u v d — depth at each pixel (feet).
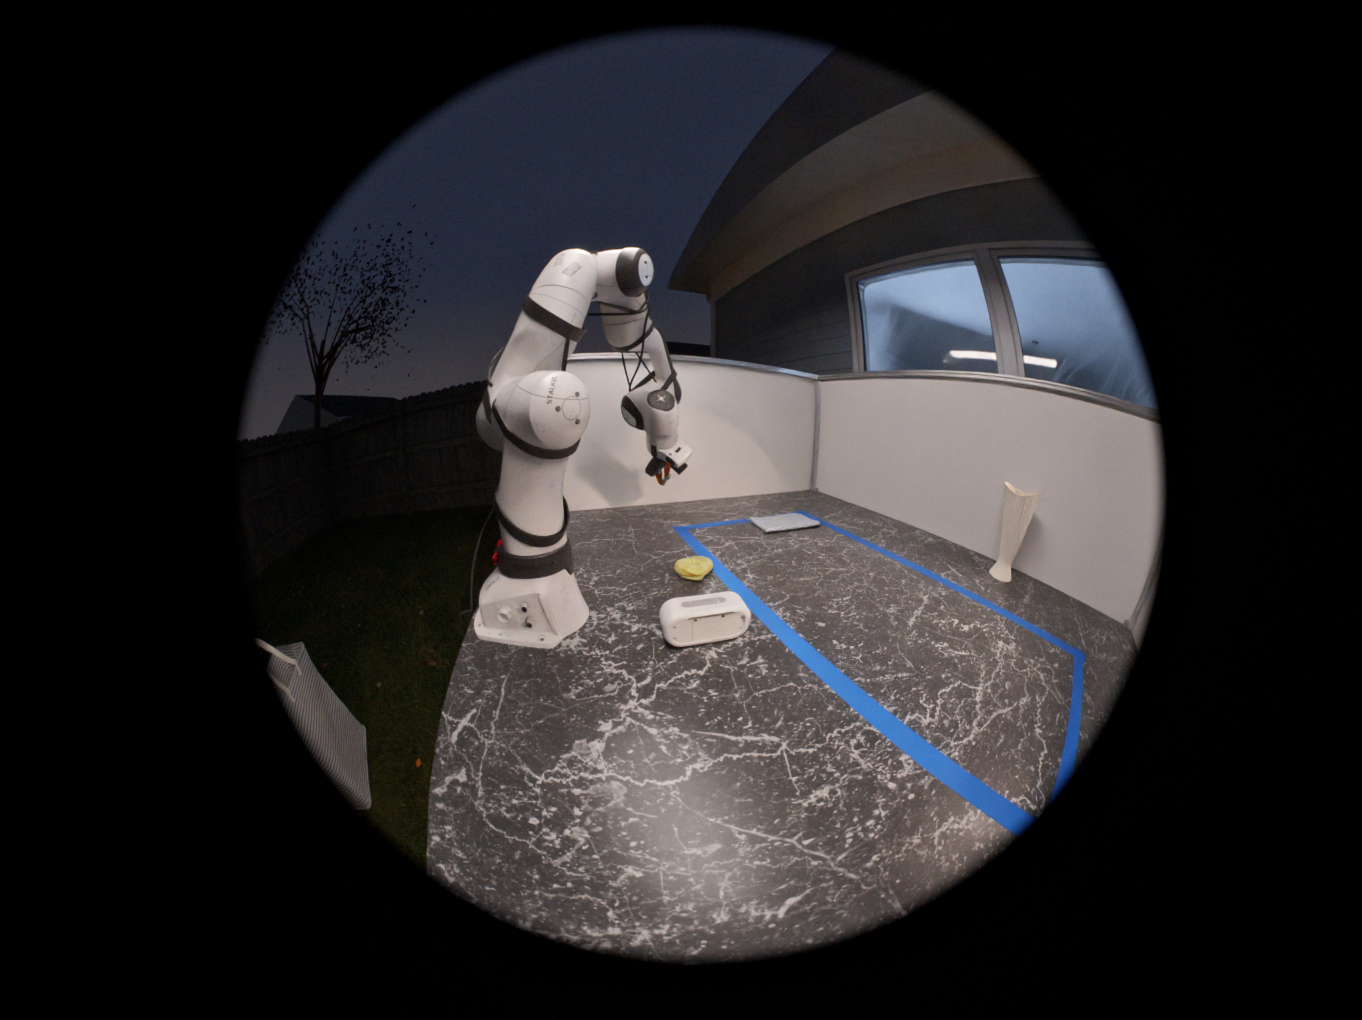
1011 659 0.668
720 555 2.360
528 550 1.196
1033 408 1.198
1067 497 0.885
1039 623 0.746
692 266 7.999
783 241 5.241
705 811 0.485
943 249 1.964
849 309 4.276
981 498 1.972
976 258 1.521
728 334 8.683
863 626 1.375
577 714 0.847
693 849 0.330
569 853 0.234
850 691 0.945
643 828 0.401
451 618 4.090
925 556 2.113
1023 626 0.828
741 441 4.002
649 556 2.316
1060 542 0.950
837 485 4.141
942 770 0.363
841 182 2.743
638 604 1.671
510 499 1.117
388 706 1.334
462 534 8.172
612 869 0.214
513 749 0.583
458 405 9.802
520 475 1.077
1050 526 1.096
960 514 2.244
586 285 1.156
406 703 1.665
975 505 2.050
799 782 0.563
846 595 1.707
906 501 2.984
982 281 1.648
